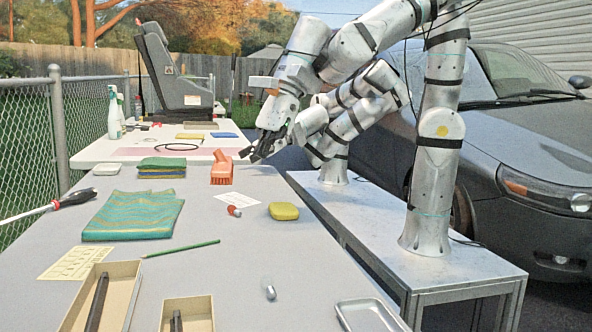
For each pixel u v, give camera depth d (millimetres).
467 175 2074
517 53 3430
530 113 2425
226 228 857
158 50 2367
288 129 937
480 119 2406
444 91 1059
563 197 1762
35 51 13084
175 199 1003
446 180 1041
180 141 1915
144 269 662
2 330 493
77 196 953
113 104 1855
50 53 13212
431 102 1097
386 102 1358
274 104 951
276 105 945
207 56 14559
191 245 748
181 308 534
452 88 1055
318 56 923
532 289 2078
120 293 584
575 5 4810
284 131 930
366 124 1399
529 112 2445
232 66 3188
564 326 1764
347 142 1468
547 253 1822
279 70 950
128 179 1203
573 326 1767
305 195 1679
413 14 891
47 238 763
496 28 6087
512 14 5764
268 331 517
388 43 892
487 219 2006
